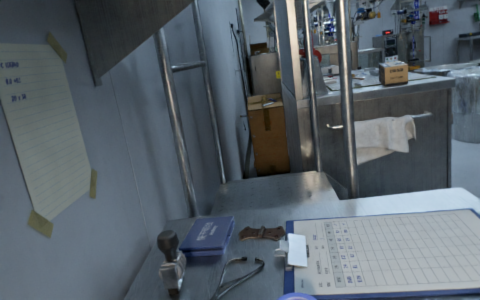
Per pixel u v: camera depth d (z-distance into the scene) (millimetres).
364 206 709
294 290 487
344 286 481
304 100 1467
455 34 7316
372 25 7312
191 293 518
